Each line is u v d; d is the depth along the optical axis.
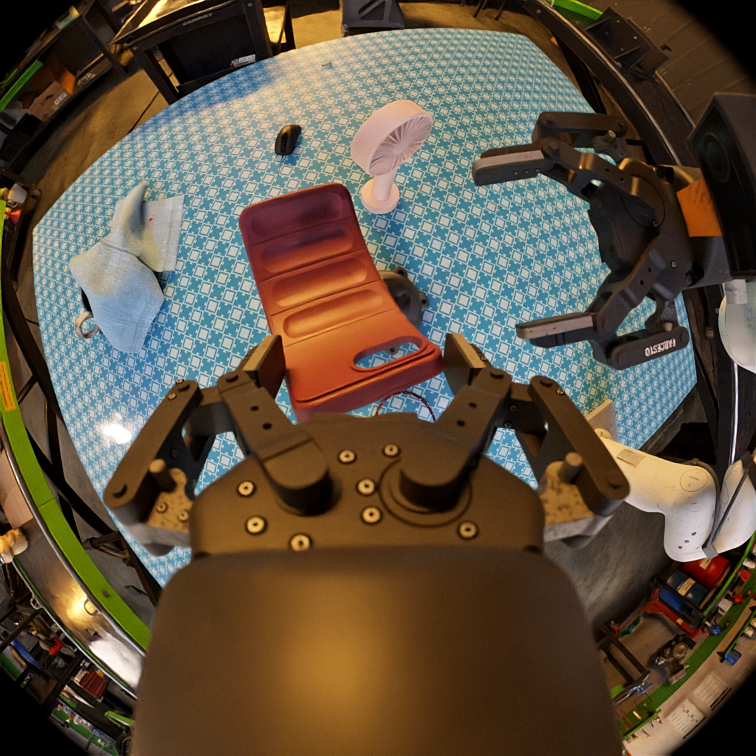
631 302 0.107
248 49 0.488
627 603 1.664
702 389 0.719
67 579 0.371
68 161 0.899
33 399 1.031
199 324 0.437
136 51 0.262
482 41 0.424
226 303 0.439
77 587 0.377
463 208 0.462
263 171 0.423
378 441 0.075
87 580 0.388
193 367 0.441
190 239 0.421
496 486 0.061
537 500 0.058
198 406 0.092
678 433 1.180
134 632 0.416
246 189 0.424
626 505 1.473
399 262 0.460
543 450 0.087
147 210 0.401
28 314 0.980
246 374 0.101
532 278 0.484
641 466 0.351
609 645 1.512
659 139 0.435
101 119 0.897
